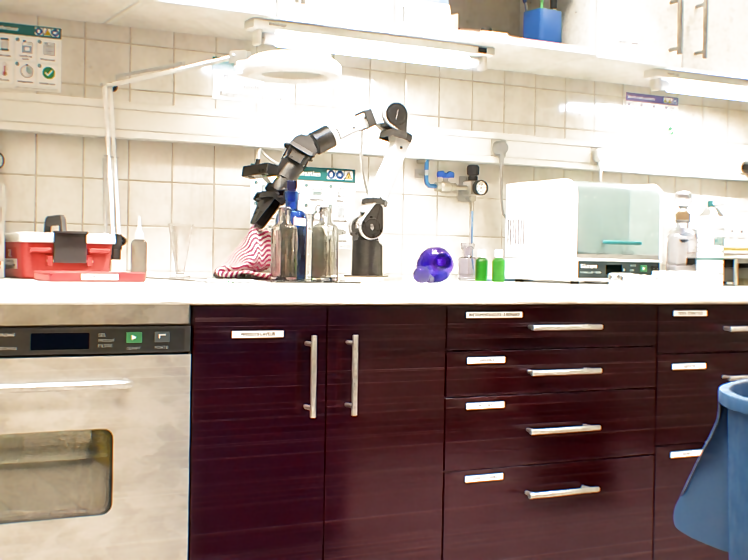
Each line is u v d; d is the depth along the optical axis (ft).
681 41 10.284
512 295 8.298
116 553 7.019
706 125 11.915
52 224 8.027
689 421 9.273
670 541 9.198
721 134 12.021
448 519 8.185
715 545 5.365
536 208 9.932
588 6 9.809
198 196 9.282
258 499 7.480
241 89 9.436
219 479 7.349
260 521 7.490
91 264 7.715
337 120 9.685
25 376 6.740
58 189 8.745
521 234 10.121
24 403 6.740
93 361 6.930
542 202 9.858
